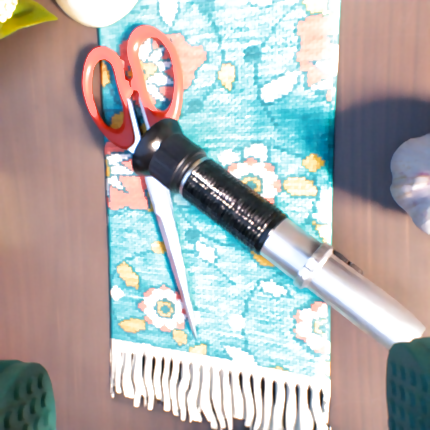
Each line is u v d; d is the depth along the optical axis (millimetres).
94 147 313
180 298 295
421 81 228
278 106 254
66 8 297
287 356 268
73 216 328
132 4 282
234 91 264
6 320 365
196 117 276
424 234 234
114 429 332
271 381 274
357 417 259
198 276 288
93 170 316
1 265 361
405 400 88
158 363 307
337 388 261
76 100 315
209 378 294
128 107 289
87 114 312
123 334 318
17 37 329
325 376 262
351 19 238
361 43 237
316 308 257
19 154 341
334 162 248
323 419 263
